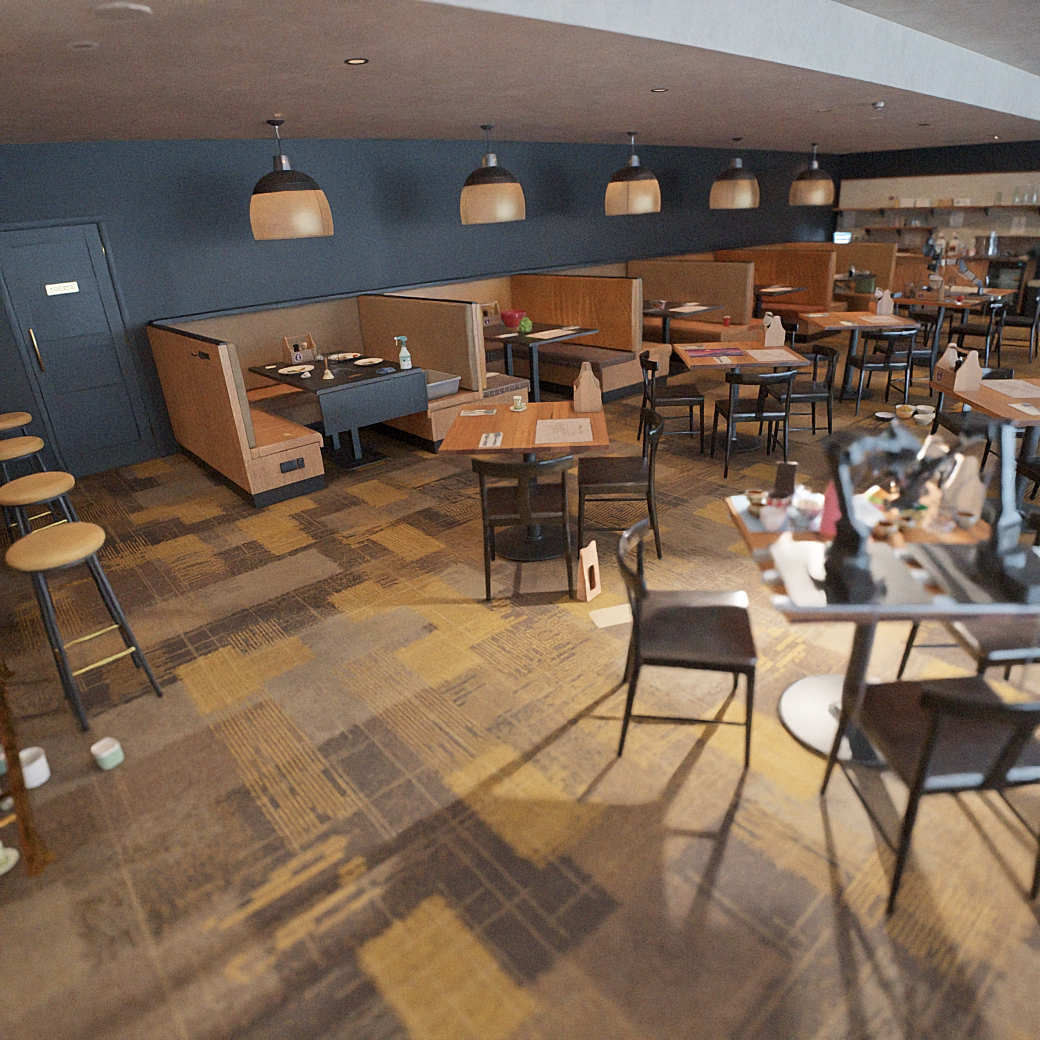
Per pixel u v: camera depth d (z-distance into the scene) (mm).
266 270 6192
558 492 3501
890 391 6668
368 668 2986
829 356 5130
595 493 3619
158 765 2491
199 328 5864
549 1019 1615
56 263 5141
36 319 5162
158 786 2393
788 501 2412
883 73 4735
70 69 2960
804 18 3976
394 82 3939
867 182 11702
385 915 1897
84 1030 1621
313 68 3428
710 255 10156
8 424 4454
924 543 2112
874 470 2064
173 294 5743
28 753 2457
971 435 1854
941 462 1990
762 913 1832
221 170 5698
